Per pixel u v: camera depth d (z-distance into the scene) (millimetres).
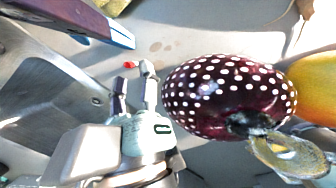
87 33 81
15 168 392
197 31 152
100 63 182
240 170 1903
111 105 99
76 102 423
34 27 159
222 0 134
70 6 59
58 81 317
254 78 87
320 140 265
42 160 354
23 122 346
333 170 211
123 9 143
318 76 113
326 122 127
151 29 153
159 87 199
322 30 145
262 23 144
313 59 120
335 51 114
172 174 52
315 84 116
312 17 139
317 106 121
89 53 174
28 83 247
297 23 142
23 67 197
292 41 153
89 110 441
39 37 165
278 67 172
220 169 1916
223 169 1912
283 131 315
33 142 332
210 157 1747
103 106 427
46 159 350
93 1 129
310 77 119
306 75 121
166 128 64
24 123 346
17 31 160
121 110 99
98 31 83
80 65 185
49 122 394
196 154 1723
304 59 128
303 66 125
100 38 98
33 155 341
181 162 108
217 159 1767
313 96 121
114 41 107
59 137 385
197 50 165
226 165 1844
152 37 158
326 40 151
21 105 324
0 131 301
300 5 127
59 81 321
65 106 436
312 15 130
